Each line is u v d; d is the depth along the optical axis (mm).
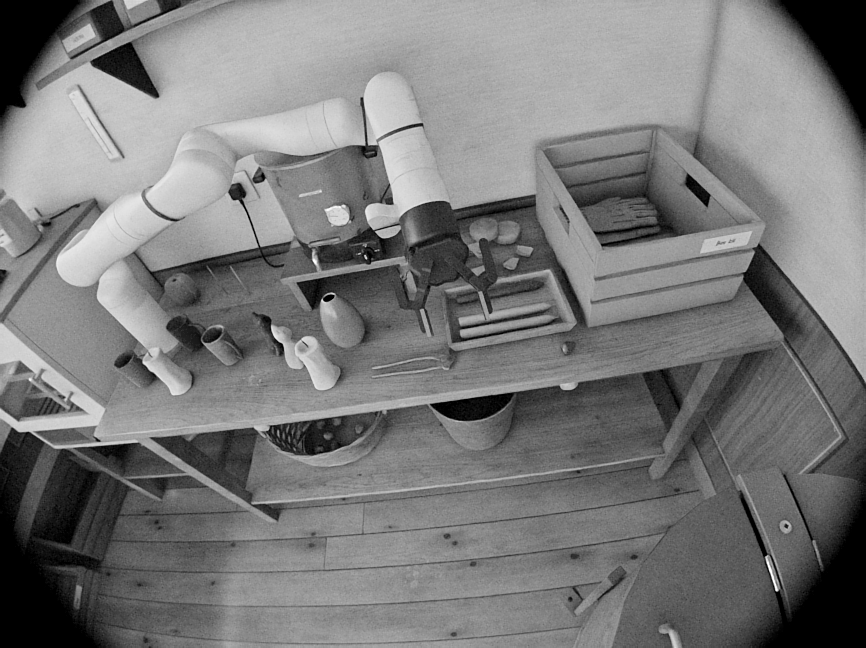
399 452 1321
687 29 786
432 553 1277
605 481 1322
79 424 1023
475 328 815
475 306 883
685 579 356
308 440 1403
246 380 876
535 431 1281
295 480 1321
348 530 1374
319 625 1183
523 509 1316
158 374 835
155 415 857
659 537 1172
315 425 1438
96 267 740
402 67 844
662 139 883
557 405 1326
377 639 1133
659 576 363
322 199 764
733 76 776
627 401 1286
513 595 1152
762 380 873
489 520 1313
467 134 960
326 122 561
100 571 1390
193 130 597
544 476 1375
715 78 839
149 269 1207
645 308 764
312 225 807
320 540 1366
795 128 641
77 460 1617
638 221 917
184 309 1094
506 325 807
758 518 369
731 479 1047
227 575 1329
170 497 1572
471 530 1303
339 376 835
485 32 798
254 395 843
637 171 980
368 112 541
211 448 1425
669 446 1117
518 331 787
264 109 890
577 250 768
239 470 1606
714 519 385
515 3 758
